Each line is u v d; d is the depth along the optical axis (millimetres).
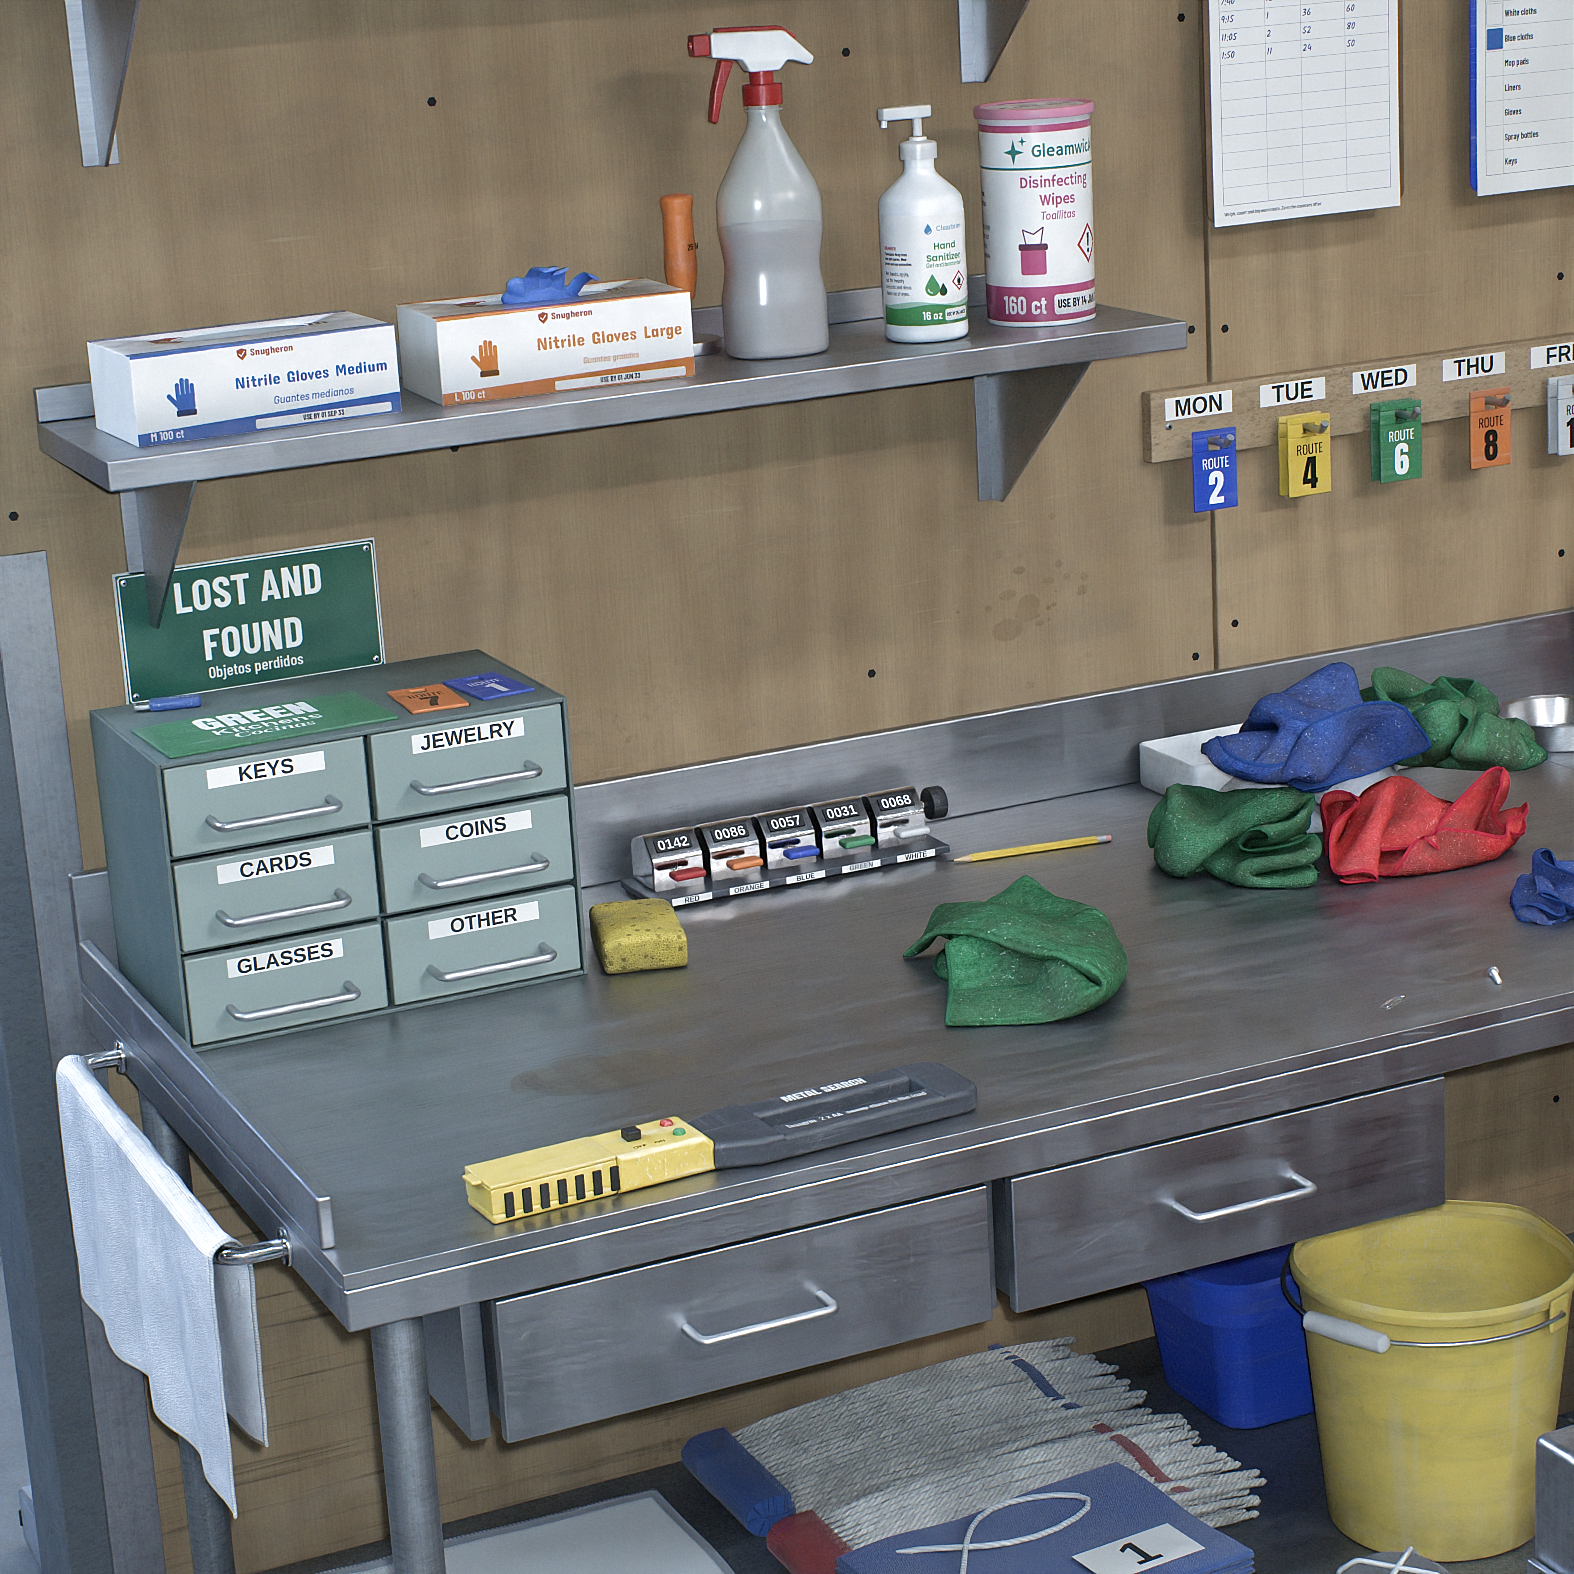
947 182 3079
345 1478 3301
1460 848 3149
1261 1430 3409
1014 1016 2824
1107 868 3218
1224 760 3143
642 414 2923
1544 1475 1664
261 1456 3258
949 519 3345
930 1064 2687
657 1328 2528
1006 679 3413
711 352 3097
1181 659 3495
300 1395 3261
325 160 3003
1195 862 3157
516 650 3183
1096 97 3309
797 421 3252
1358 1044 2740
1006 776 3421
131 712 2976
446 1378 2547
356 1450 3299
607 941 2996
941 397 3311
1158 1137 2678
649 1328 2525
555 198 3100
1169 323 3123
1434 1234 3283
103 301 2949
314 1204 2447
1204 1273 3344
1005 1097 2665
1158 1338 3495
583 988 2972
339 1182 2575
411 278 3060
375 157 3021
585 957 3004
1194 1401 3458
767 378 2964
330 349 2847
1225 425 3433
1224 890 3133
